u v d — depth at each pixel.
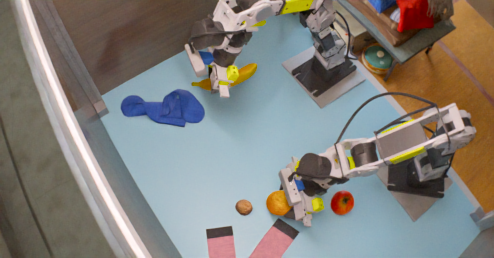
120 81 1.248
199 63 0.856
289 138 1.187
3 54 0.089
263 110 1.229
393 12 1.851
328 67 1.188
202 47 0.788
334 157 0.863
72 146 0.085
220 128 1.197
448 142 0.719
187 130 1.191
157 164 1.137
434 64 2.317
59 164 0.075
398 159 0.782
